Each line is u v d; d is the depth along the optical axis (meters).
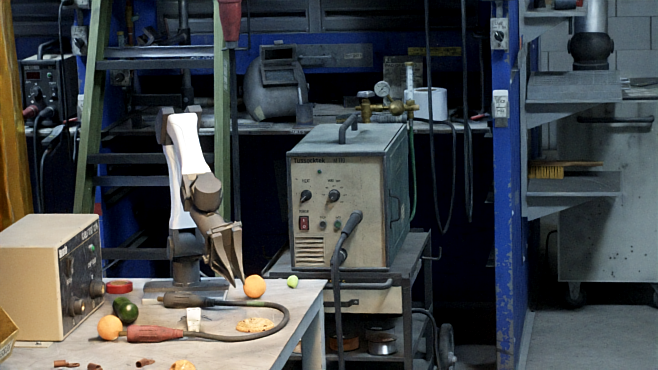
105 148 6.286
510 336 6.082
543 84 6.431
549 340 6.658
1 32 6.750
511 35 5.997
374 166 5.250
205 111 6.416
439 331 5.985
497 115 5.900
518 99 6.403
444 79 6.964
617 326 6.813
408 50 6.488
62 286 3.701
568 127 6.887
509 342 6.087
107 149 6.310
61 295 3.695
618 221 6.932
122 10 6.502
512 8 6.054
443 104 6.230
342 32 6.532
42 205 6.114
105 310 3.953
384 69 6.502
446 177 7.045
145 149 6.814
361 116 5.970
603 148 6.882
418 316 5.821
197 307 3.931
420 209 7.090
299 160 5.284
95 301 3.934
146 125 6.336
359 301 5.317
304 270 5.339
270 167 7.157
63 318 3.708
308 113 6.176
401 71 6.491
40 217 3.943
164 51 5.808
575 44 7.038
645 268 6.953
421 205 7.086
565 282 7.506
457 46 6.456
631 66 10.460
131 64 5.698
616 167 6.889
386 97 6.496
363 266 5.320
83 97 6.127
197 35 6.609
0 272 3.689
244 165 7.173
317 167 5.280
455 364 6.398
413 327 5.692
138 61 5.693
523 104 6.428
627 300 7.184
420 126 6.132
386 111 6.495
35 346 3.673
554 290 7.381
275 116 6.282
